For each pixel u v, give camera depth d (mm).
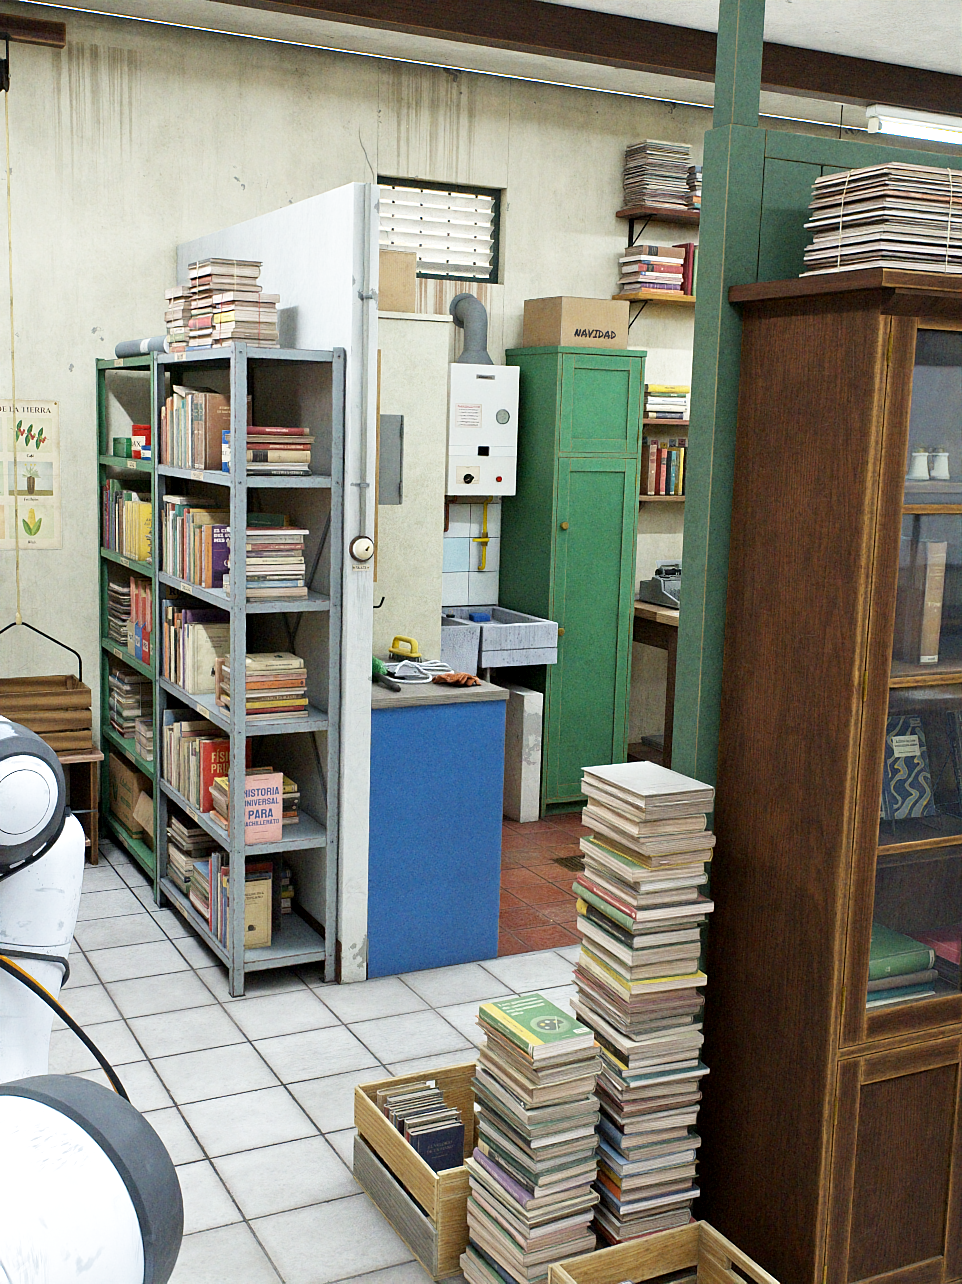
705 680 2772
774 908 2673
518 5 5029
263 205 5771
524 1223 2659
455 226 6231
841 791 2492
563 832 6048
